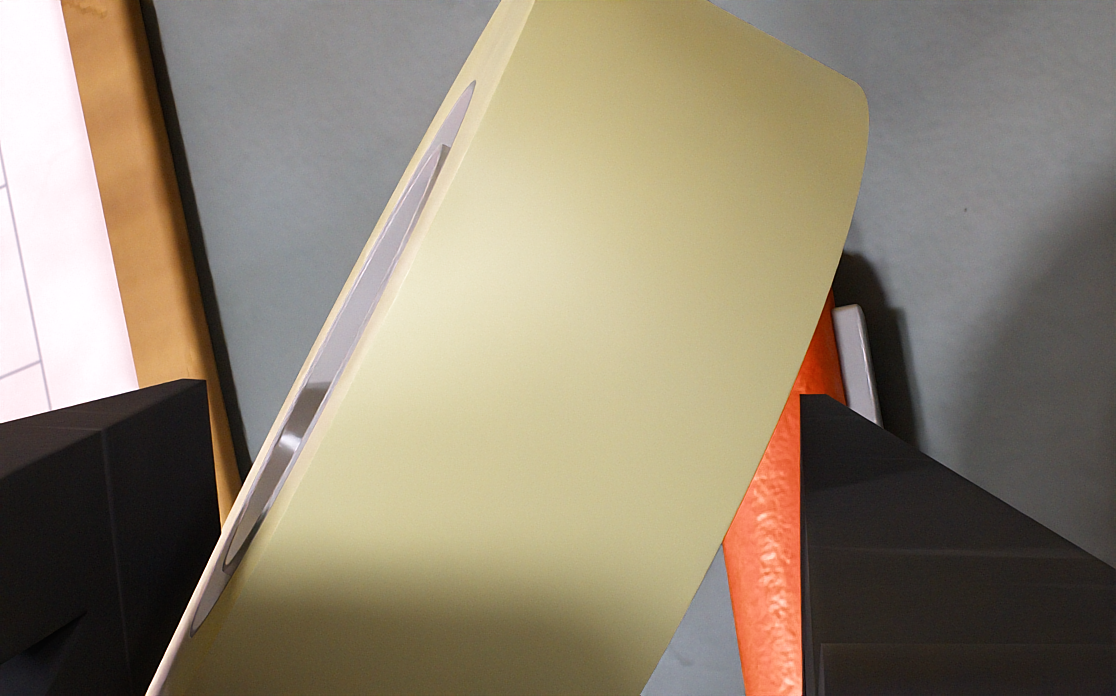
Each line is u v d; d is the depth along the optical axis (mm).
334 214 246
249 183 251
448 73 241
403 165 243
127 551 146
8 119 261
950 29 218
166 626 151
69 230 256
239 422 249
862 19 222
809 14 224
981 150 215
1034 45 214
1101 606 106
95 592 142
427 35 243
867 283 219
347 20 247
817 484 127
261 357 248
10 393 257
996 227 214
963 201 216
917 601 107
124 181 253
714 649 223
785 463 208
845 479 128
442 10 242
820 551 115
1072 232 211
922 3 219
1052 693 77
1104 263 209
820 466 131
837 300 220
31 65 260
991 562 113
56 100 258
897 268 218
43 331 256
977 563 113
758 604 208
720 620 222
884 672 79
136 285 252
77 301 254
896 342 217
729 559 211
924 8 219
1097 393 208
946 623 104
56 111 258
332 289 245
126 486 145
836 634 103
